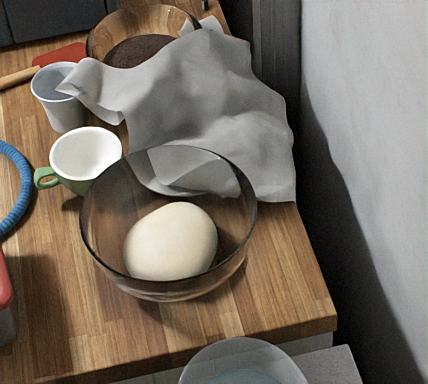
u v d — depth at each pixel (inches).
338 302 62.83
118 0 60.99
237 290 45.68
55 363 43.56
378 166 46.86
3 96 55.63
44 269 47.14
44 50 58.15
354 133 50.30
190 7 60.09
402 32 38.93
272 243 47.42
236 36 81.20
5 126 53.97
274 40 58.12
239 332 44.12
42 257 47.64
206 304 45.25
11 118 54.37
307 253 46.89
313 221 65.29
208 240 45.33
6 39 57.65
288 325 44.27
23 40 58.01
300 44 58.86
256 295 45.42
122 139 52.76
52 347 44.13
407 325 47.93
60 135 53.24
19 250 48.02
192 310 45.07
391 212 46.32
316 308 44.74
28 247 48.11
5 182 51.13
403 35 38.90
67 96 54.01
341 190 55.70
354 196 53.03
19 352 44.05
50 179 51.09
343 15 47.49
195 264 44.64
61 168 49.93
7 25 56.98
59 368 43.37
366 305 55.29
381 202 47.68
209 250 45.14
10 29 57.45
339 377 42.27
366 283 54.24
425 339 45.65
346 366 42.61
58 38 58.83
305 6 55.20
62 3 56.71
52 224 49.02
